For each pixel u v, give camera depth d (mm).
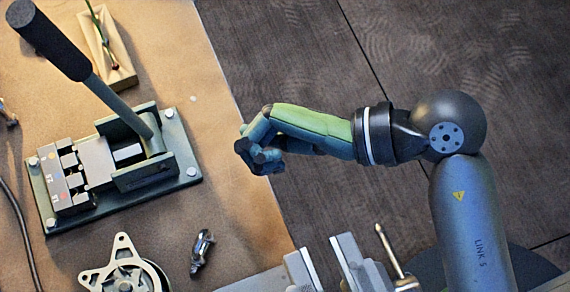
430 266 1671
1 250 852
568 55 1916
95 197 859
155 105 835
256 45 1969
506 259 671
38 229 860
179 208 862
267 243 841
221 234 848
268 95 1910
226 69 1945
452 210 652
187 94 919
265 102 1903
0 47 958
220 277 829
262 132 689
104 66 909
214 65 933
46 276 838
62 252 848
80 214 852
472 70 1912
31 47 956
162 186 861
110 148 860
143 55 944
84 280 834
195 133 898
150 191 859
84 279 789
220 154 886
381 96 1895
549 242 1751
